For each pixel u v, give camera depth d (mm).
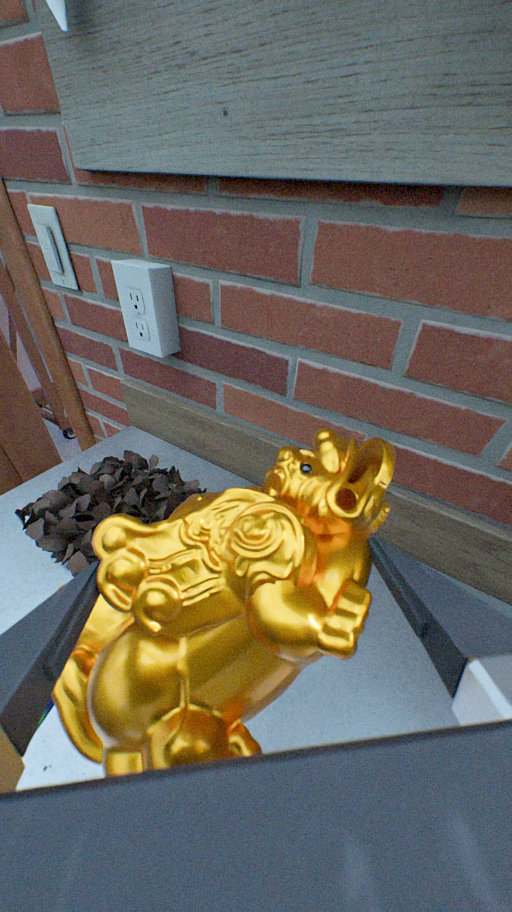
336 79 240
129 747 89
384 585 414
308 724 298
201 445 572
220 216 358
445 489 390
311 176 280
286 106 264
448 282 284
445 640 67
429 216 269
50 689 68
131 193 406
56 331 667
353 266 316
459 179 234
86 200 446
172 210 385
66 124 379
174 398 564
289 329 387
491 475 354
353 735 294
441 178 239
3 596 373
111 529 87
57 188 466
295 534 86
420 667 341
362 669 336
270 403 466
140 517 460
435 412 349
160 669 90
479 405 324
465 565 408
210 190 352
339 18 224
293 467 103
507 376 296
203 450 577
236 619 87
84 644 114
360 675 332
